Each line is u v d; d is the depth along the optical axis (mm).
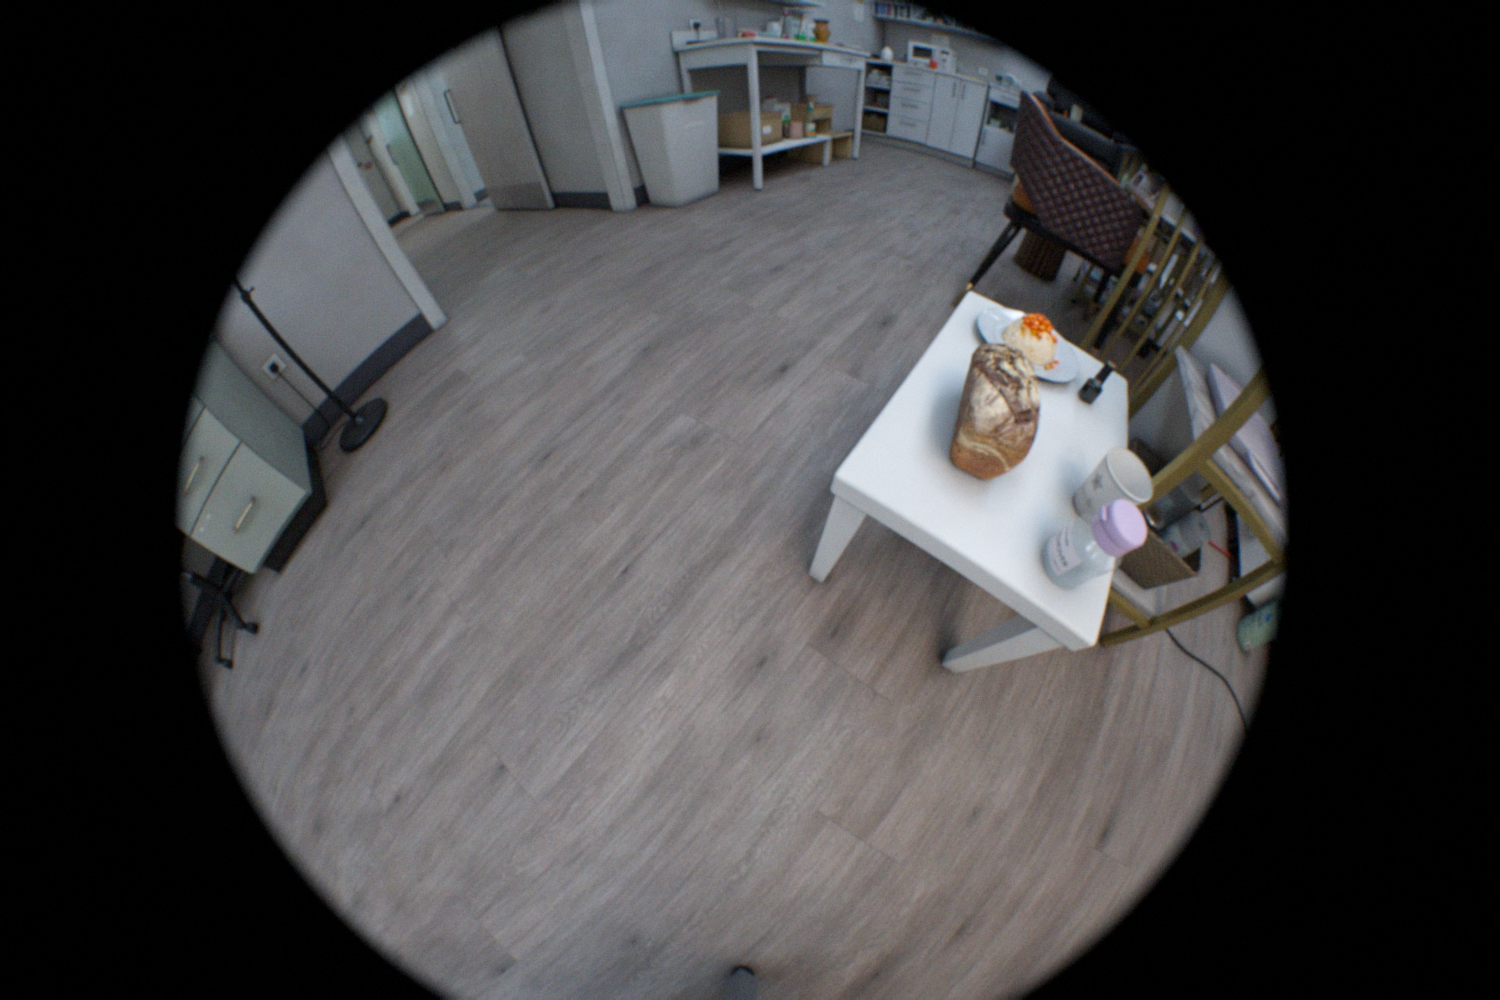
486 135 1562
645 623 695
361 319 1032
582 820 535
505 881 473
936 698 589
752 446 863
